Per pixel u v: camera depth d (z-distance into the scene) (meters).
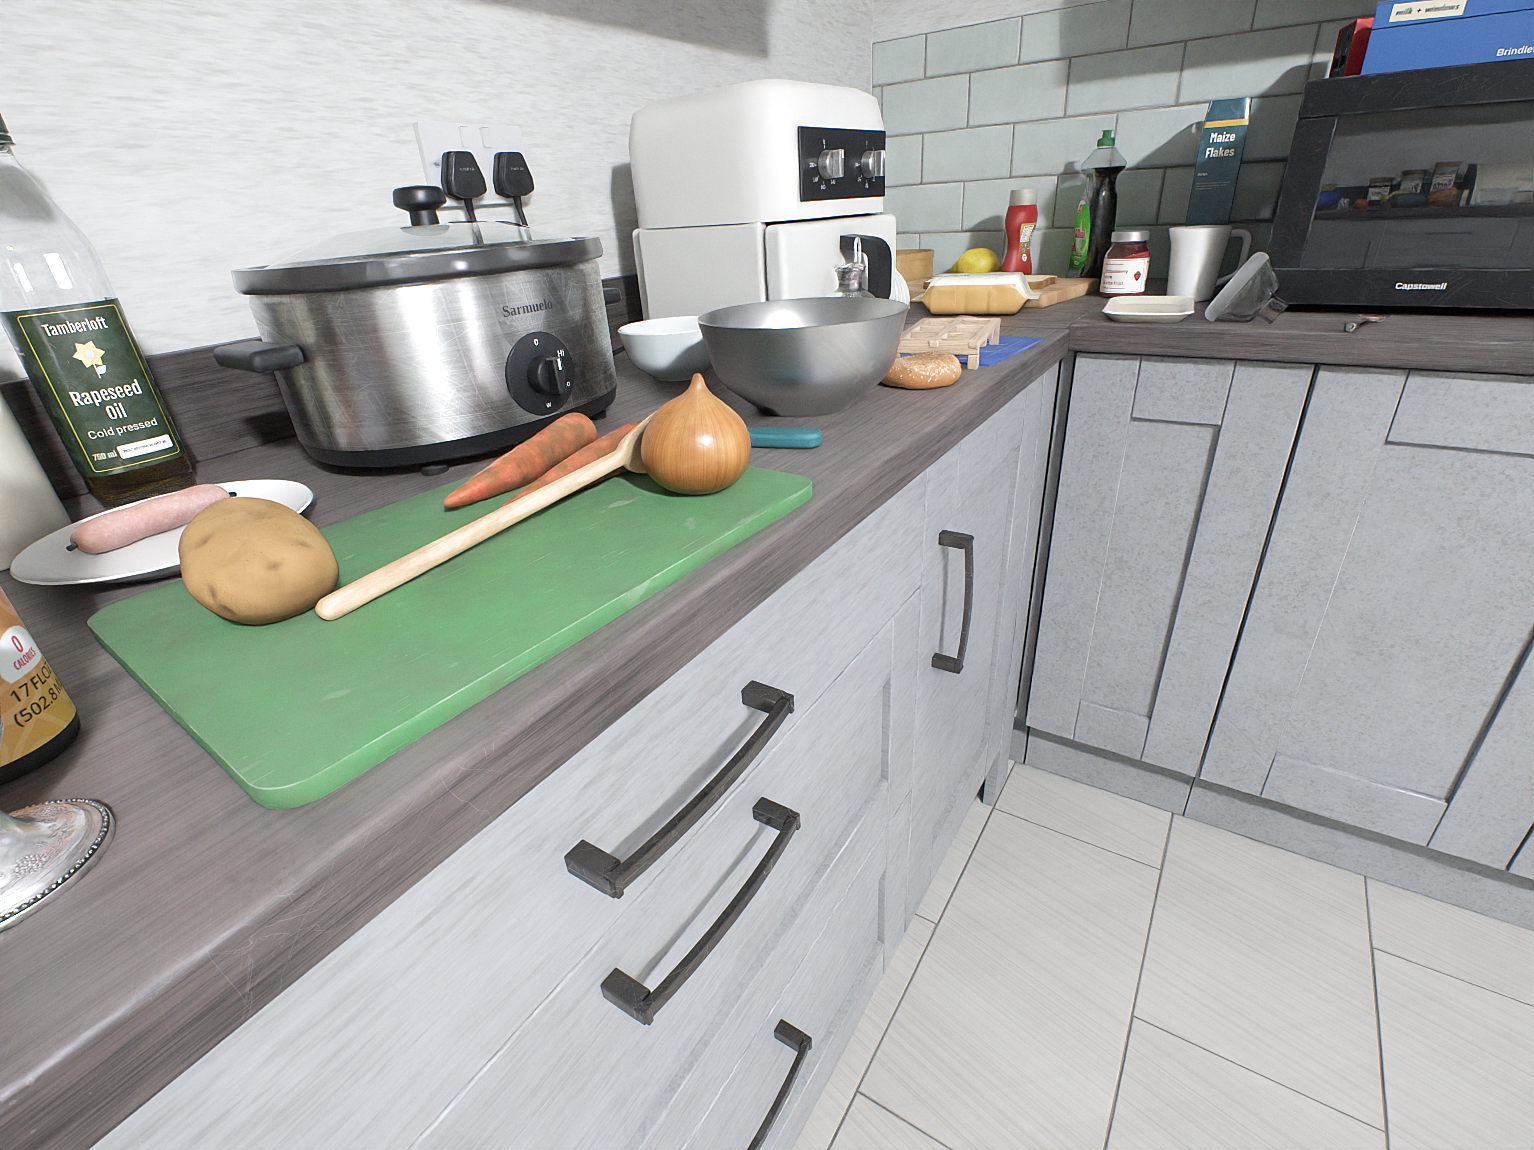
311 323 0.519
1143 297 1.139
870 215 0.960
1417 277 0.918
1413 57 0.914
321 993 0.264
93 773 0.279
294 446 0.705
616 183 1.052
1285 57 1.212
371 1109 0.294
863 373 0.630
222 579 0.328
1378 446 0.913
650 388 0.831
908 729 0.820
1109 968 1.107
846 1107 0.960
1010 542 1.057
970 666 1.051
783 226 0.820
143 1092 0.199
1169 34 1.282
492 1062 0.351
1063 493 1.165
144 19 0.590
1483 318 0.908
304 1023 0.260
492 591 0.373
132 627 0.363
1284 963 1.093
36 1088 0.178
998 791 1.427
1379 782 1.088
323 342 0.525
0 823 0.227
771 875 0.610
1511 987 1.032
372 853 0.247
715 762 0.471
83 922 0.216
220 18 0.632
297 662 0.323
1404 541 0.948
